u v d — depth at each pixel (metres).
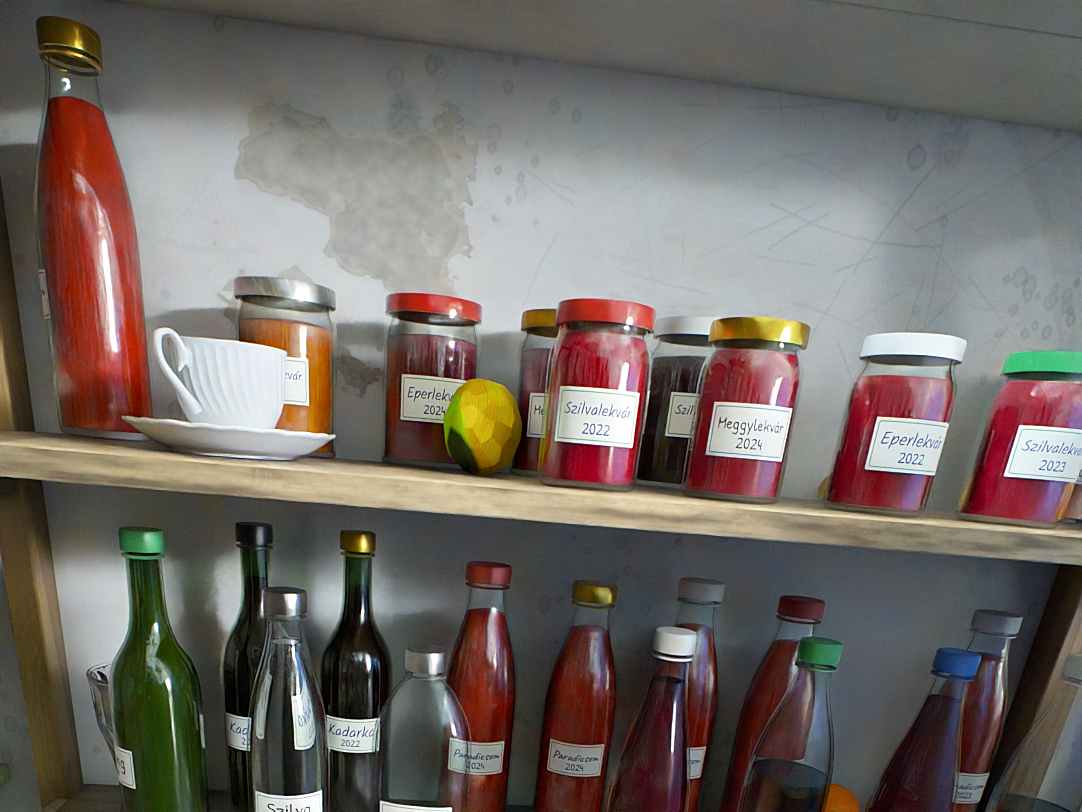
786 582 0.881
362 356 0.767
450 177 0.715
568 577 0.864
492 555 0.849
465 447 0.620
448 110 0.696
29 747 0.901
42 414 0.769
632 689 0.919
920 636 0.916
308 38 0.670
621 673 0.911
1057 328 0.797
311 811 0.672
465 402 0.605
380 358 0.769
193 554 0.829
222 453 0.568
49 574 0.813
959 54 0.615
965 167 0.737
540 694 0.915
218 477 0.520
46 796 0.876
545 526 0.841
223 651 0.872
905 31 0.590
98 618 0.849
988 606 0.907
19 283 0.726
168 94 0.679
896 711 0.952
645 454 0.735
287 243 0.727
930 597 0.899
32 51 0.662
